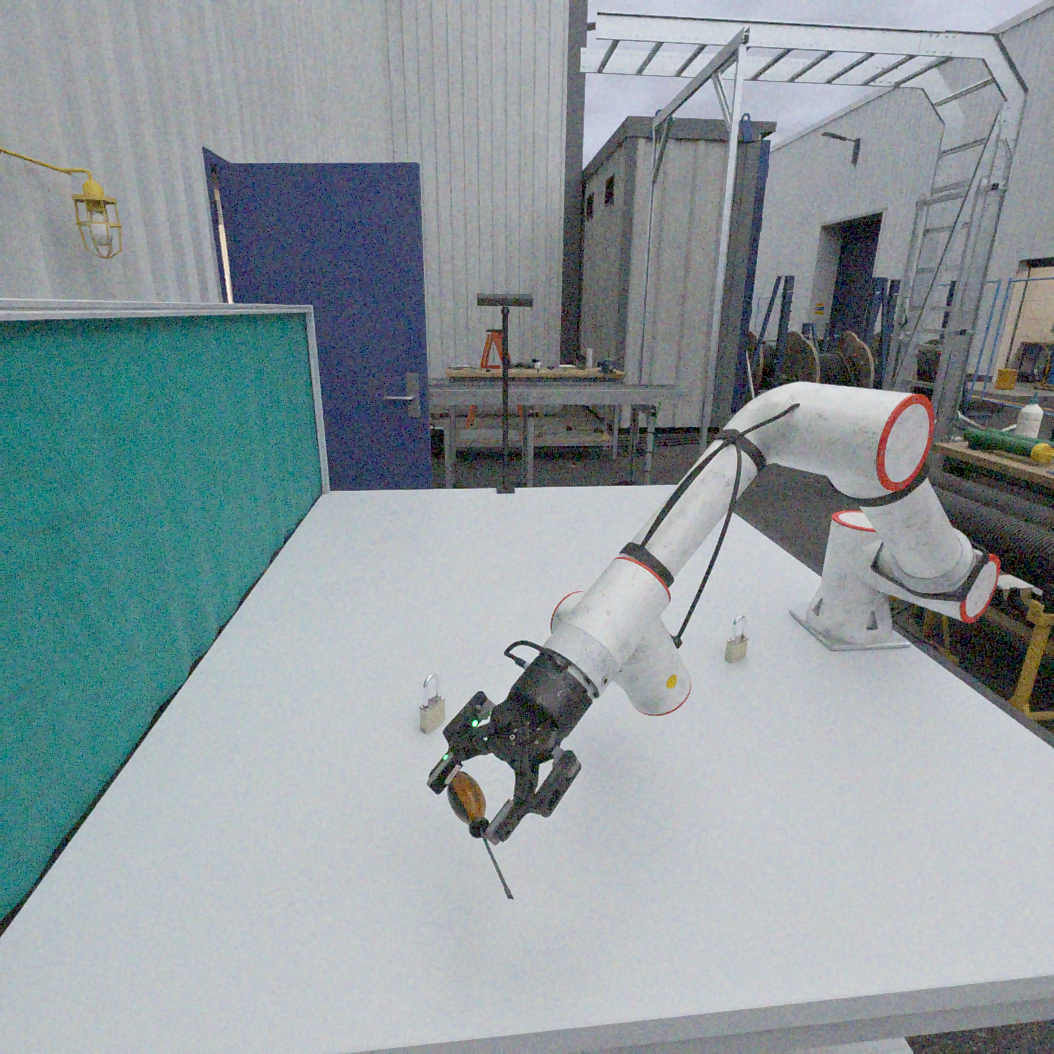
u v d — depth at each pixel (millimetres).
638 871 690
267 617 1243
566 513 1901
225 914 635
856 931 626
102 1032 531
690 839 733
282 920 630
